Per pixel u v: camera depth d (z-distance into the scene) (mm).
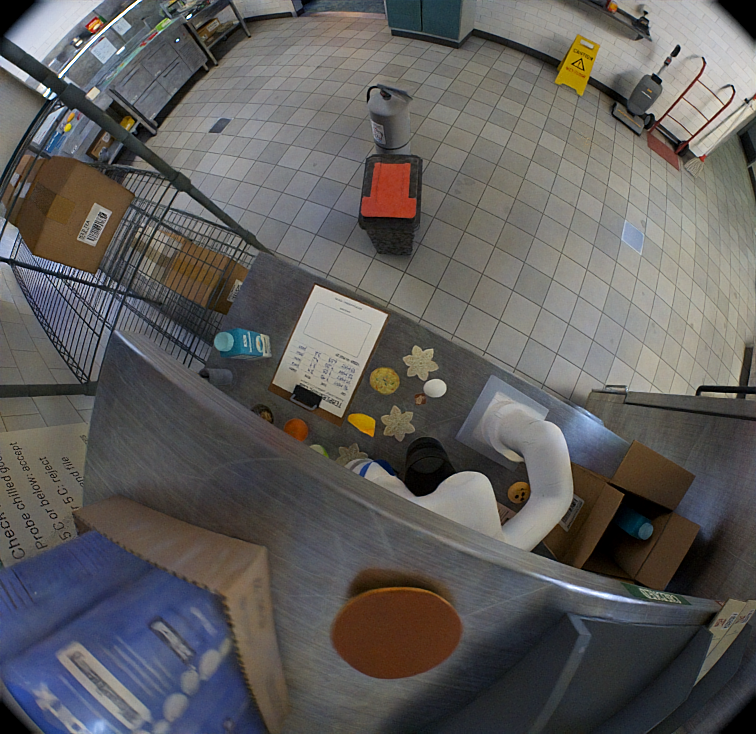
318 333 780
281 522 137
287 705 128
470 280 1635
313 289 784
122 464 151
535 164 1594
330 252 1726
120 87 1217
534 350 1588
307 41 1827
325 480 137
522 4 1026
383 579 131
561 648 99
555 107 1569
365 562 132
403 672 105
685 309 1444
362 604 115
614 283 1528
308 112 1780
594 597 117
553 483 431
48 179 311
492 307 1619
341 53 1777
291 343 787
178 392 145
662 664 94
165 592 86
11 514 153
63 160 303
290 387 785
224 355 639
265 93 1838
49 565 62
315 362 779
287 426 739
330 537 134
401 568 130
